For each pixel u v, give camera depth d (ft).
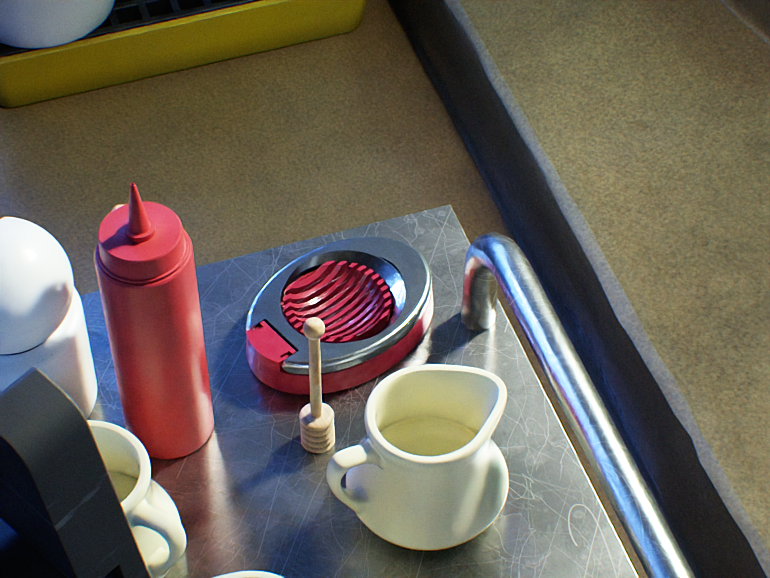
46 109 8.634
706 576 6.895
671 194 7.520
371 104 8.642
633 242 7.350
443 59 8.605
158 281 3.291
